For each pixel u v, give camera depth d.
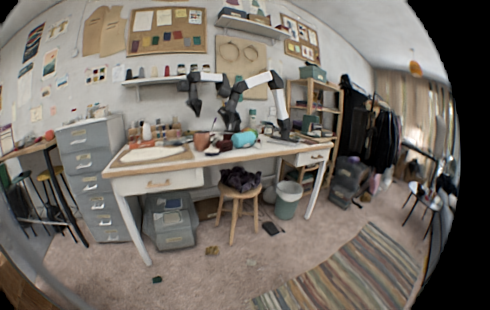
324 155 0.978
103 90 0.971
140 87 1.066
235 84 0.800
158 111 1.173
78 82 0.863
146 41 0.934
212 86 1.234
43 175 0.723
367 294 0.330
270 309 0.542
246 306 0.590
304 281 0.668
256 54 1.214
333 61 1.531
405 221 0.609
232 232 1.038
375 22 0.562
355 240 0.830
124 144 1.099
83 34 0.708
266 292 0.662
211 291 0.706
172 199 1.209
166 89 1.135
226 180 1.063
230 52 1.149
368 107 1.087
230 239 1.056
